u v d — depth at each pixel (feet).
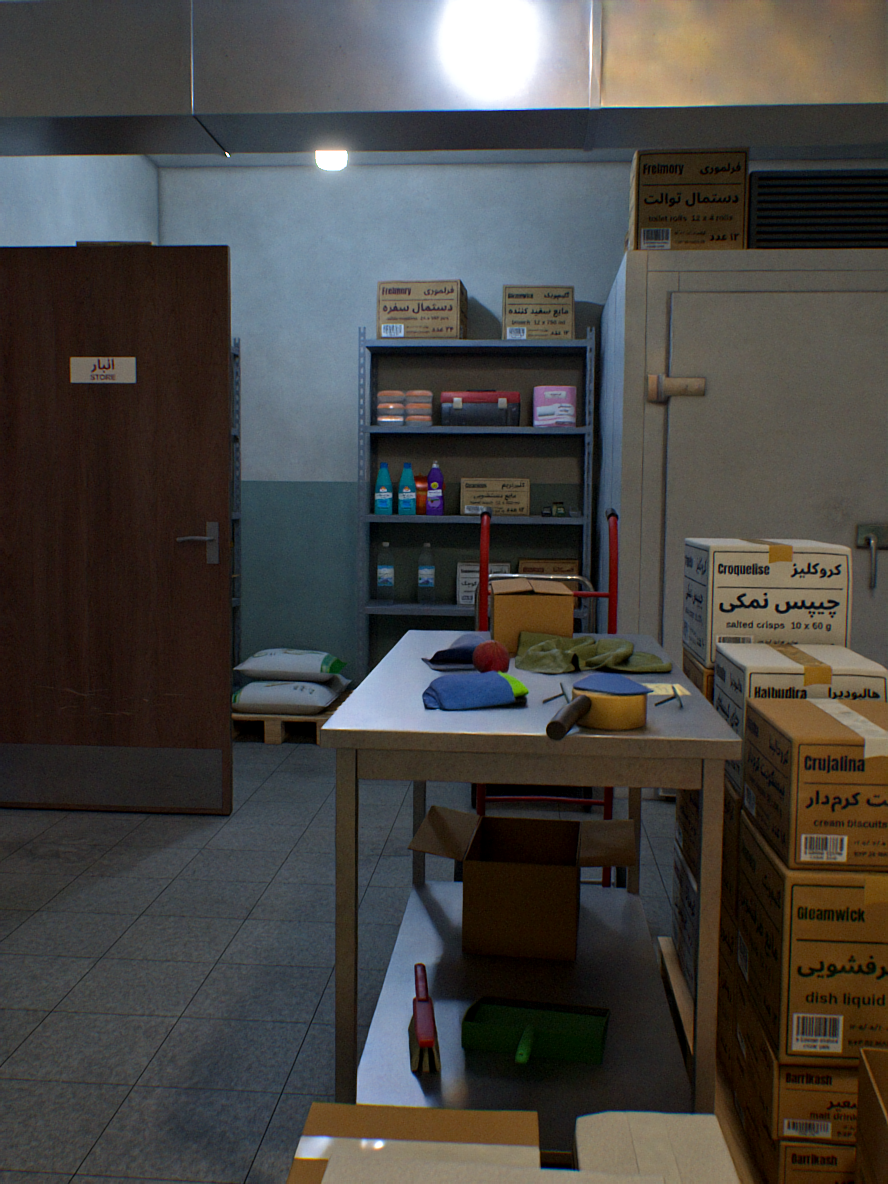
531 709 5.907
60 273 13.338
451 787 15.160
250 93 11.030
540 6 10.753
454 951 7.925
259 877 11.542
